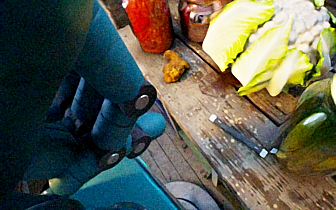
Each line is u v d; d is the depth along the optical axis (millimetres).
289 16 266
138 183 397
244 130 332
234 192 291
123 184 402
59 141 80
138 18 381
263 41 276
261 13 275
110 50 57
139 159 442
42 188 1187
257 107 355
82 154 88
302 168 247
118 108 80
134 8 363
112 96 71
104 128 83
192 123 358
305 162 230
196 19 400
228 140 329
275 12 275
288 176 284
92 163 87
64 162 82
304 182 275
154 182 393
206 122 354
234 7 299
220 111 359
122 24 537
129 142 116
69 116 102
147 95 82
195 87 396
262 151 305
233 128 338
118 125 83
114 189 400
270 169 293
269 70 278
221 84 387
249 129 331
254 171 297
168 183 1105
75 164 86
